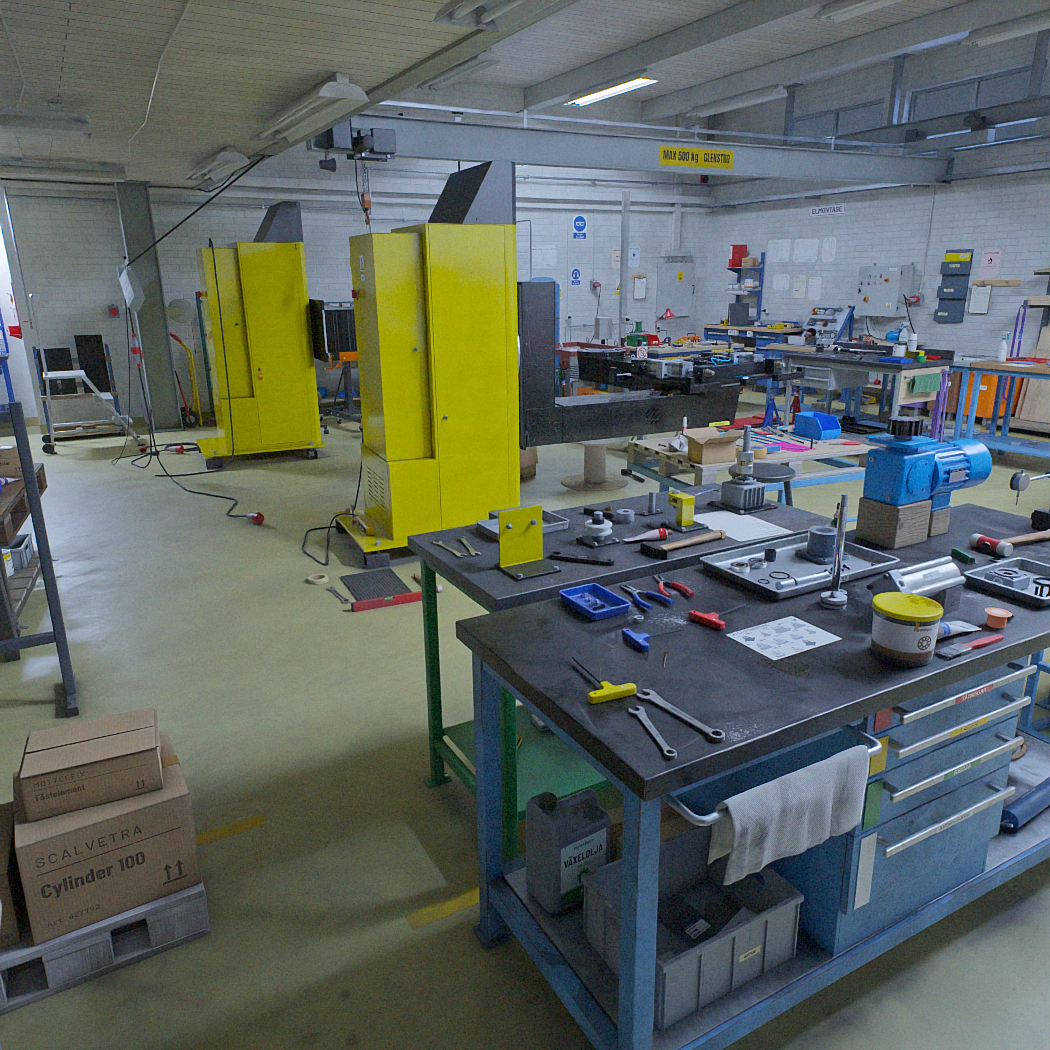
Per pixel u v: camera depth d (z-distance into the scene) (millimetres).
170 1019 1989
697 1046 1690
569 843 1984
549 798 1997
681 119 12180
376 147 6126
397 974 2096
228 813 2723
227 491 6736
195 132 5661
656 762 1405
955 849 2020
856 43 8799
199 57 3710
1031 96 8489
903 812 1862
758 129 11870
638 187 12189
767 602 2071
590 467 6767
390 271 4679
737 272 12513
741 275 12558
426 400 4966
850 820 1559
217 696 3471
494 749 2033
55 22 3221
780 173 8265
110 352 9320
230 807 2753
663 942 1936
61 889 2024
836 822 1540
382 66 3865
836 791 1526
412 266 4724
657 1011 1723
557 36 8555
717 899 2065
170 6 3014
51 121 4671
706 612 2014
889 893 1955
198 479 7139
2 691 3549
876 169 8899
